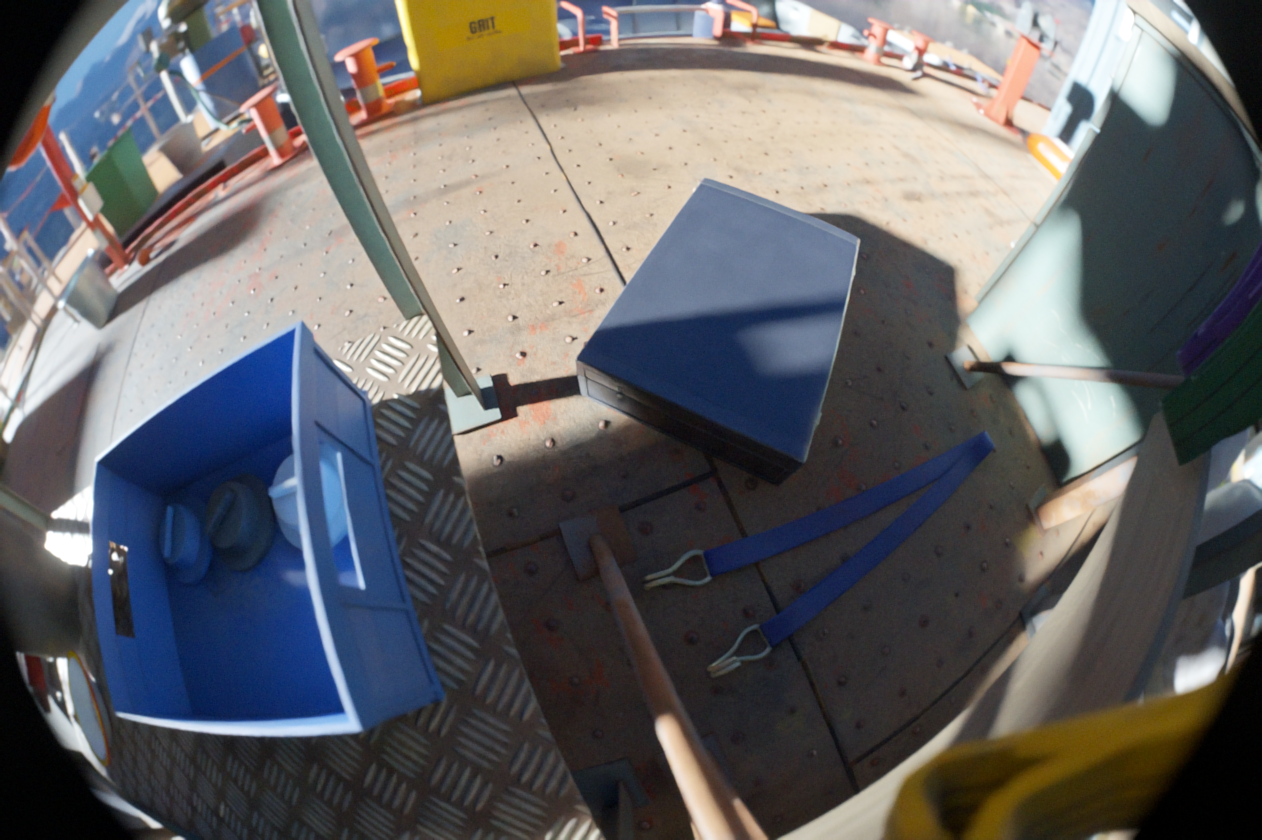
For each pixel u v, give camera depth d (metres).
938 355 0.682
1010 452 0.587
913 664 0.435
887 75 1.503
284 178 1.001
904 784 0.084
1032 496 0.540
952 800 0.069
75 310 0.566
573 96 1.117
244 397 0.295
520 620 0.482
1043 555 0.487
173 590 0.261
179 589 0.264
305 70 0.186
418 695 0.229
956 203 0.948
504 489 0.564
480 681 0.282
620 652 0.467
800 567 0.516
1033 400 0.594
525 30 1.050
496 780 0.238
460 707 0.269
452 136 1.014
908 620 0.469
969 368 0.652
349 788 0.209
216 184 1.060
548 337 0.682
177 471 0.301
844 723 0.405
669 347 0.553
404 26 0.871
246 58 1.400
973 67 2.708
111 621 0.139
